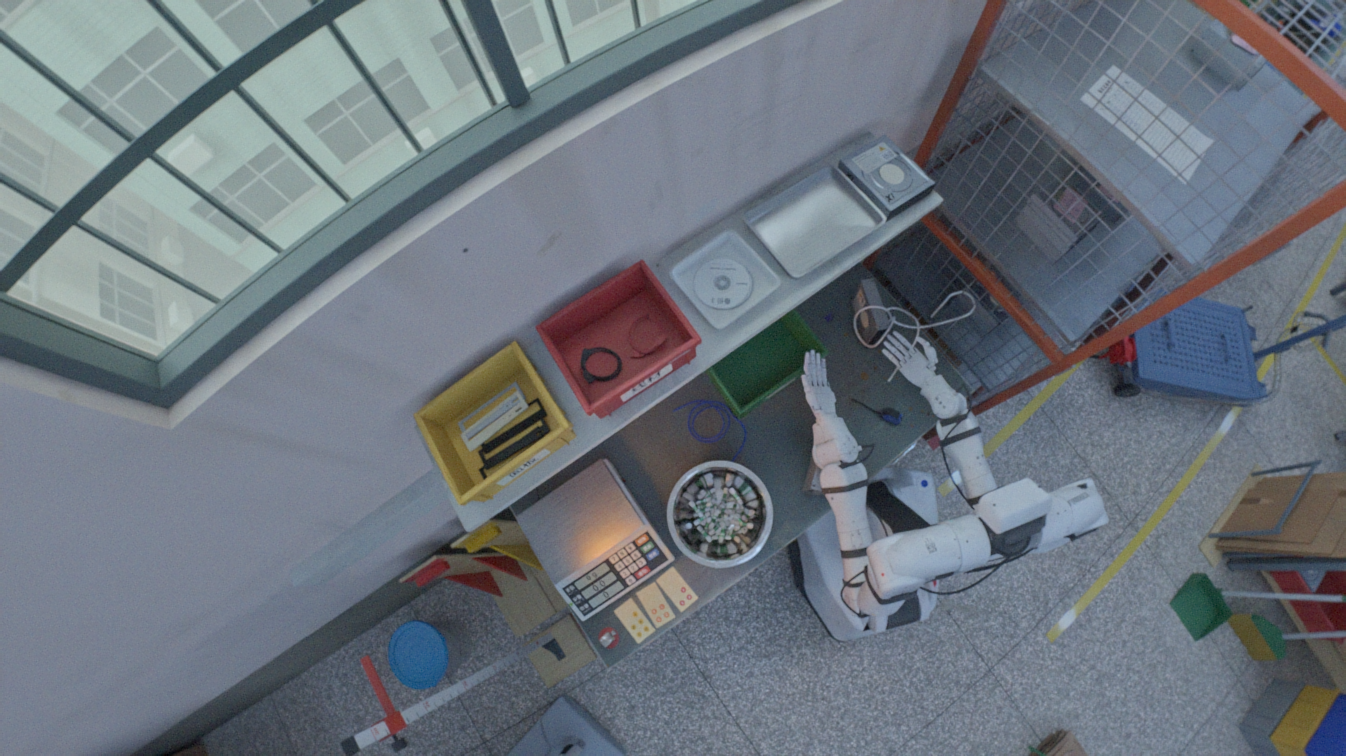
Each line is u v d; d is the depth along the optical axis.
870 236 1.031
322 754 1.930
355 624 1.907
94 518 0.578
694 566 1.399
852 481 1.189
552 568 1.325
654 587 1.390
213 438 0.644
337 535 1.161
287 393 0.683
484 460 0.940
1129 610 1.811
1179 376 1.938
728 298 1.008
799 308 1.617
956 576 1.966
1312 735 1.344
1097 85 0.921
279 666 1.750
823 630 1.960
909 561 0.892
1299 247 2.247
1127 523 1.932
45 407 0.416
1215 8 0.495
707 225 1.059
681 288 0.992
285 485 0.856
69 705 0.910
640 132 0.717
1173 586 1.810
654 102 0.681
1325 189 2.355
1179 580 1.814
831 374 1.538
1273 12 1.909
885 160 1.043
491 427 0.958
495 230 0.705
